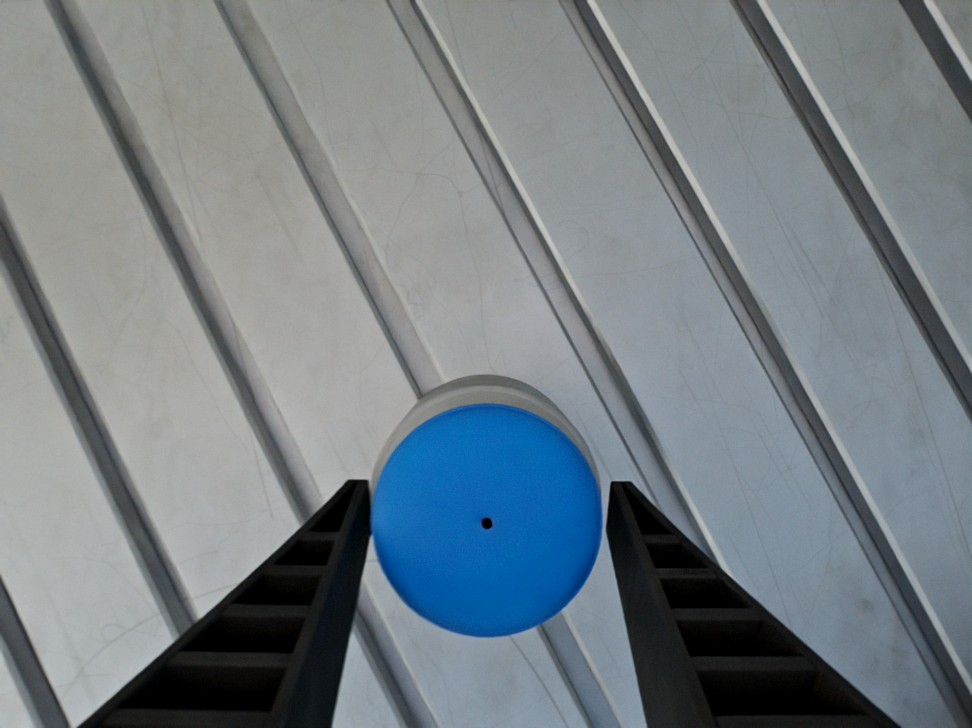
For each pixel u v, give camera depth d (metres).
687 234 0.221
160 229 0.224
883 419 0.217
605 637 0.212
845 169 0.229
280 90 0.238
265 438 0.221
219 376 0.219
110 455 0.229
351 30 0.227
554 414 0.136
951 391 0.217
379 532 0.109
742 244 0.221
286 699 0.079
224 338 0.232
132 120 0.237
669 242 0.221
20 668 0.215
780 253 0.221
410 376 0.220
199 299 0.227
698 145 0.224
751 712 0.088
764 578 0.213
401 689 0.223
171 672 0.085
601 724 0.222
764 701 0.087
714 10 0.227
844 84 0.225
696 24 0.227
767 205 0.222
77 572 0.214
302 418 0.217
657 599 0.097
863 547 0.215
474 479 0.107
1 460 0.217
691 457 0.216
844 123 0.224
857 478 0.216
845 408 0.217
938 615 0.212
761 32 0.235
